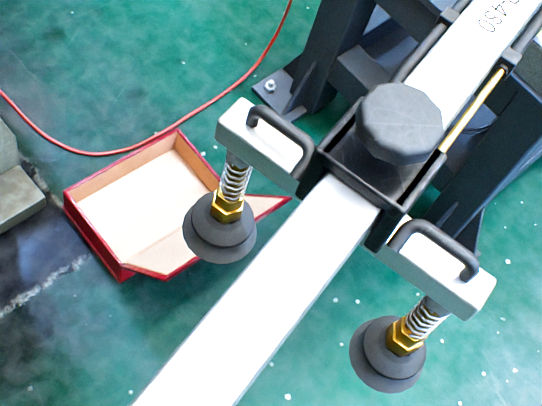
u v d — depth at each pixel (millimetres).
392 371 382
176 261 1616
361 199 291
